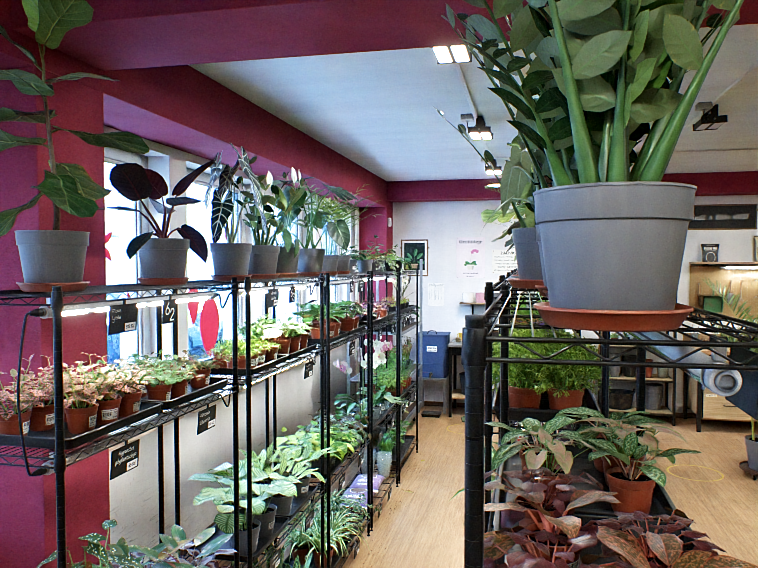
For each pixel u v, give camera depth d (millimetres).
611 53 663
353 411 4770
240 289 2544
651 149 714
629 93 674
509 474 1009
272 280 2694
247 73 3500
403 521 4670
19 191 2340
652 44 692
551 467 1174
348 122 4719
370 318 4451
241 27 2182
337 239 3522
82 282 1655
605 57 667
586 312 667
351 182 6470
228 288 2376
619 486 1113
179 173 4035
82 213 1554
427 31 2220
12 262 2357
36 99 2314
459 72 3429
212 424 2188
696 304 7698
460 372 8353
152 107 3029
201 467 4337
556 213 692
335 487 5379
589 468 1385
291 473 3300
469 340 633
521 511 855
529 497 925
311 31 2220
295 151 4901
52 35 1645
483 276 8244
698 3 721
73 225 2507
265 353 2845
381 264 4937
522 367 1933
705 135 5205
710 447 6542
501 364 1538
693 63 649
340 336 3752
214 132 3631
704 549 777
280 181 3695
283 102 4131
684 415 7738
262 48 2395
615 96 698
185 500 4136
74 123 2508
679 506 4956
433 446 6582
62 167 1712
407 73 3501
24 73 1477
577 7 668
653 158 677
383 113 4436
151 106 3021
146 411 1835
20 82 1570
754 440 5661
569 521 812
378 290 7820
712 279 7651
